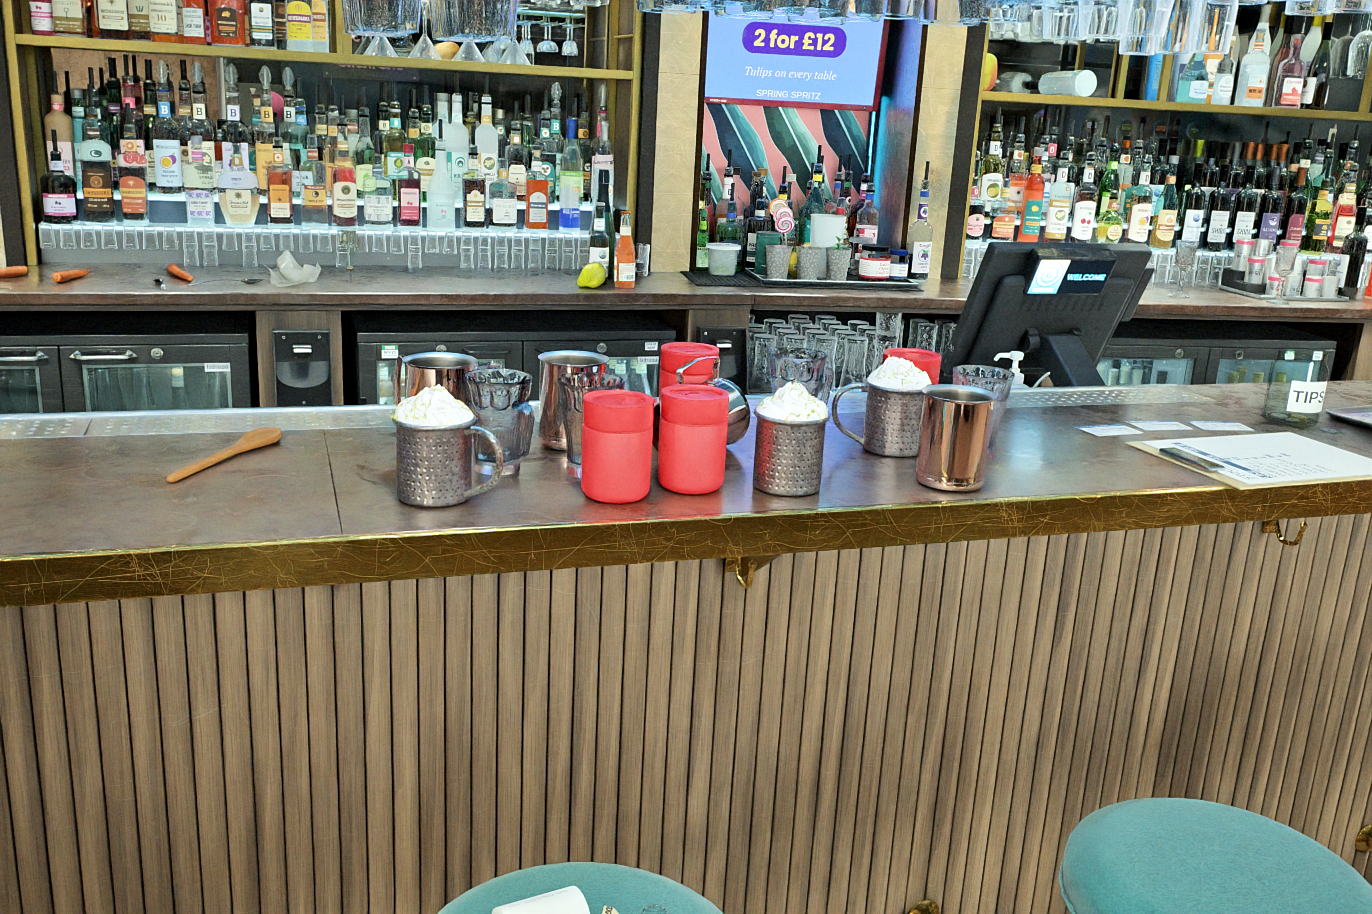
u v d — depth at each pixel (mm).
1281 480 1690
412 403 1407
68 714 1553
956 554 1899
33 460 1505
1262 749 2233
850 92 4204
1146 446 1835
